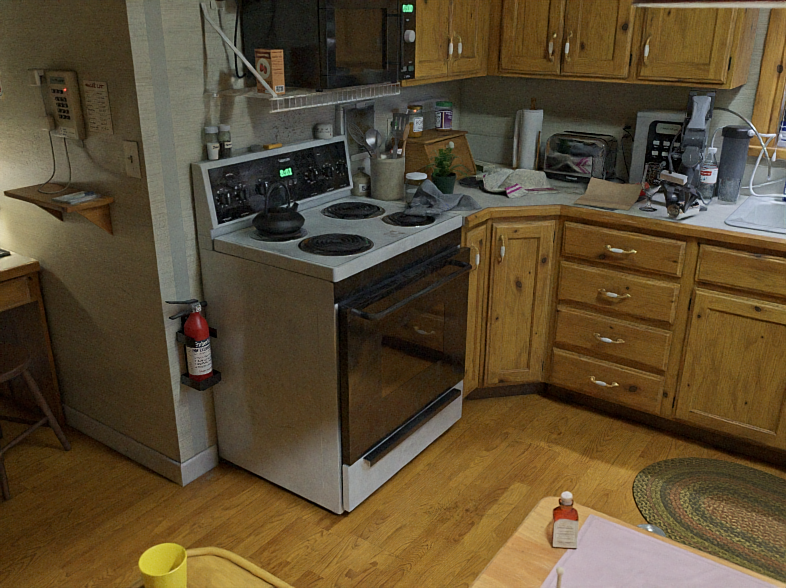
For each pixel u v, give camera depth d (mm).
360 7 2339
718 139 3069
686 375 2803
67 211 2270
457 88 3672
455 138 3330
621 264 2830
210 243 2439
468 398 3256
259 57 2285
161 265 2378
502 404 3225
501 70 3201
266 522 2474
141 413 2701
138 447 2765
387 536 2410
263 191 2555
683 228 2641
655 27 2778
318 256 2259
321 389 2331
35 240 2780
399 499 2593
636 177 3134
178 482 2669
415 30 2615
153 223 2317
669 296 2750
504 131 3632
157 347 2507
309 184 2768
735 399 2728
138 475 2722
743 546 2360
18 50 2465
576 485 2674
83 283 2668
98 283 2607
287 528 2446
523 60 3122
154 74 2203
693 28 2711
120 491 2631
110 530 2433
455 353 2823
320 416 2371
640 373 2918
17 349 2705
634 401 2963
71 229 2606
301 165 2725
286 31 2323
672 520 2478
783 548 2352
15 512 2519
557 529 1260
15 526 2451
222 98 2439
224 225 2444
